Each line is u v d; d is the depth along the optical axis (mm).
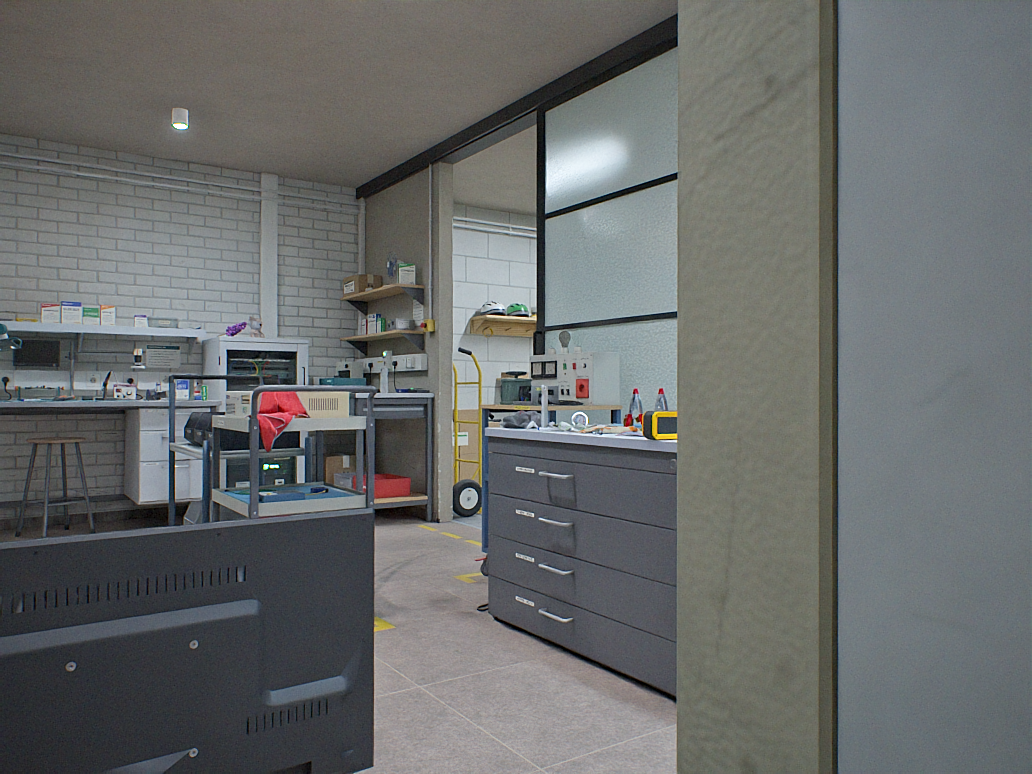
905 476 66
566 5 3244
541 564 2625
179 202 5445
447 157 5067
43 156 4989
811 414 73
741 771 79
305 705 1577
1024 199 59
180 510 5426
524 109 4243
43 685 1311
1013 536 59
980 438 61
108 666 1368
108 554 1389
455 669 2423
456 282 6678
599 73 3728
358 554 1670
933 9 64
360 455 4912
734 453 80
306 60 3787
